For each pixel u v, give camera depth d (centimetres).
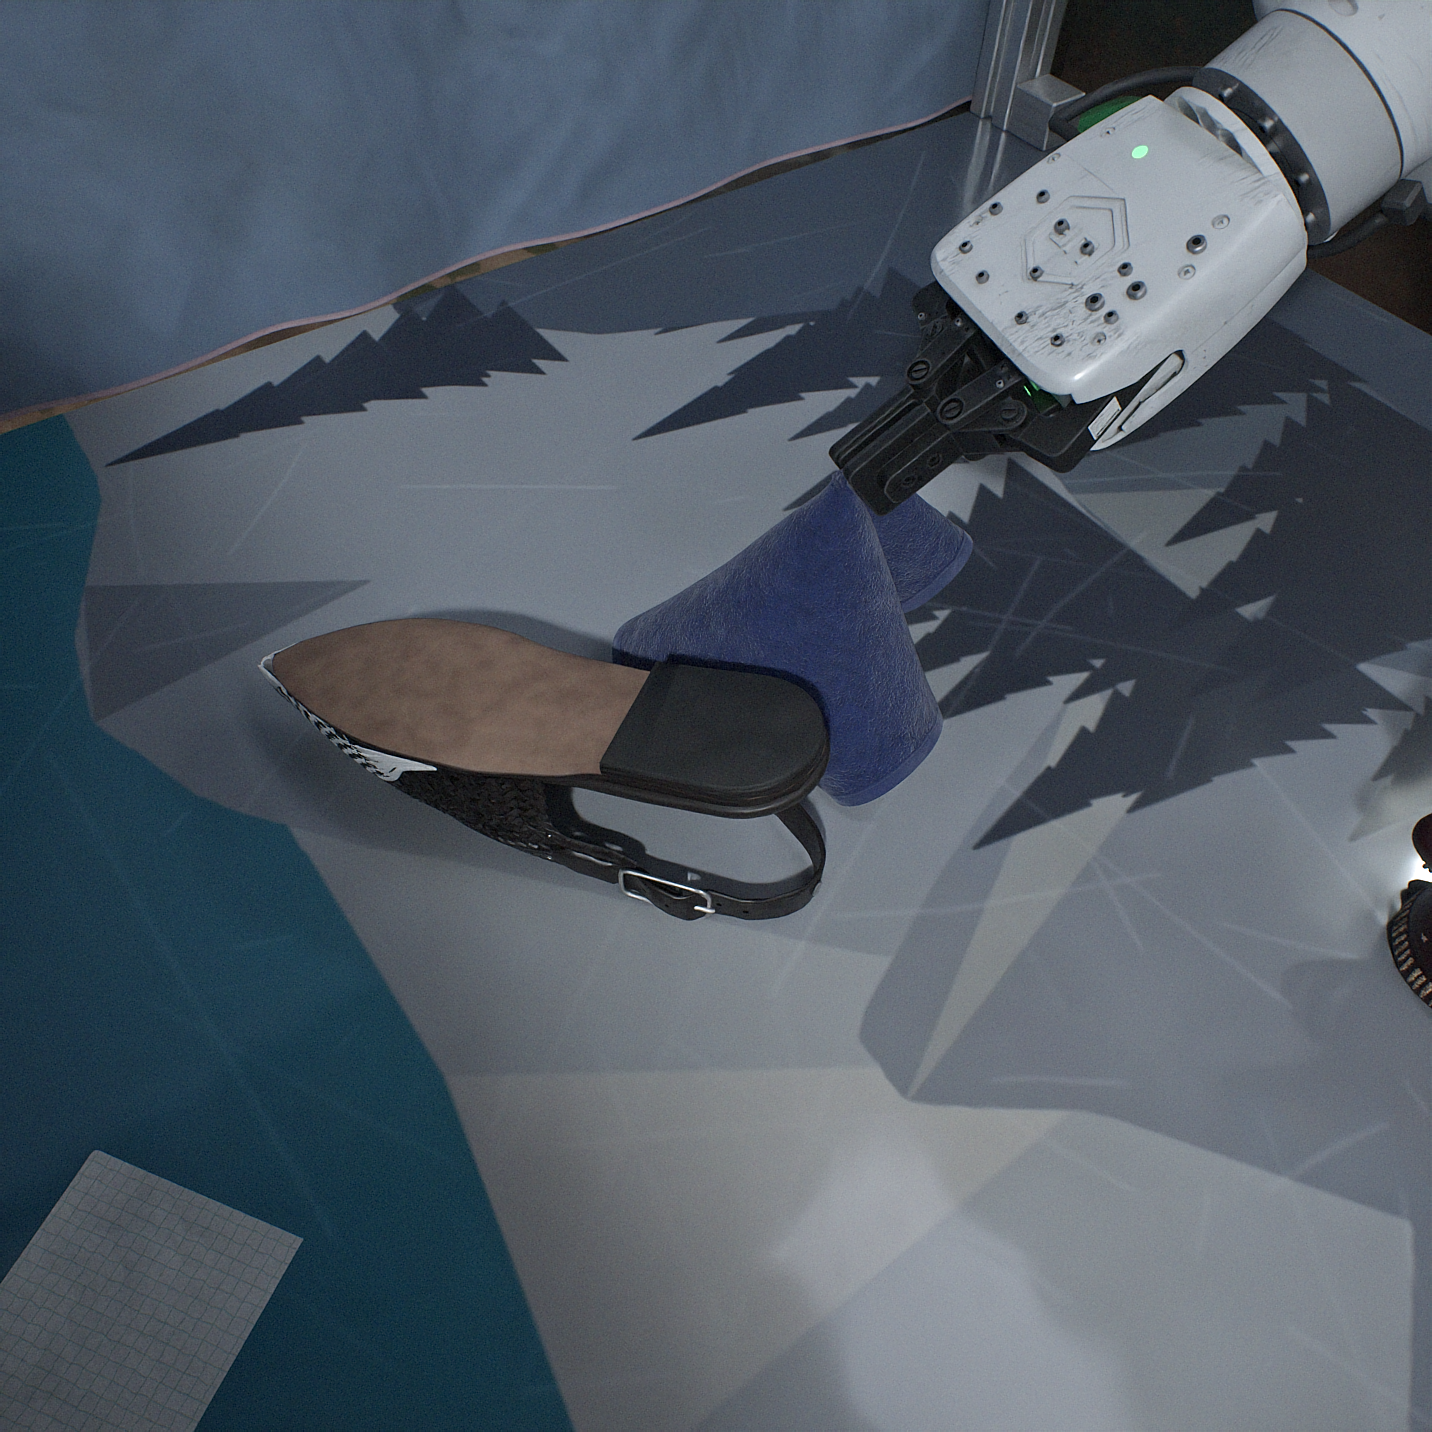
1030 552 66.0
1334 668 61.4
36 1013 47.4
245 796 54.1
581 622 61.5
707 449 70.5
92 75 60.7
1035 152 94.7
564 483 68.1
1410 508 69.5
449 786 48.9
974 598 63.6
